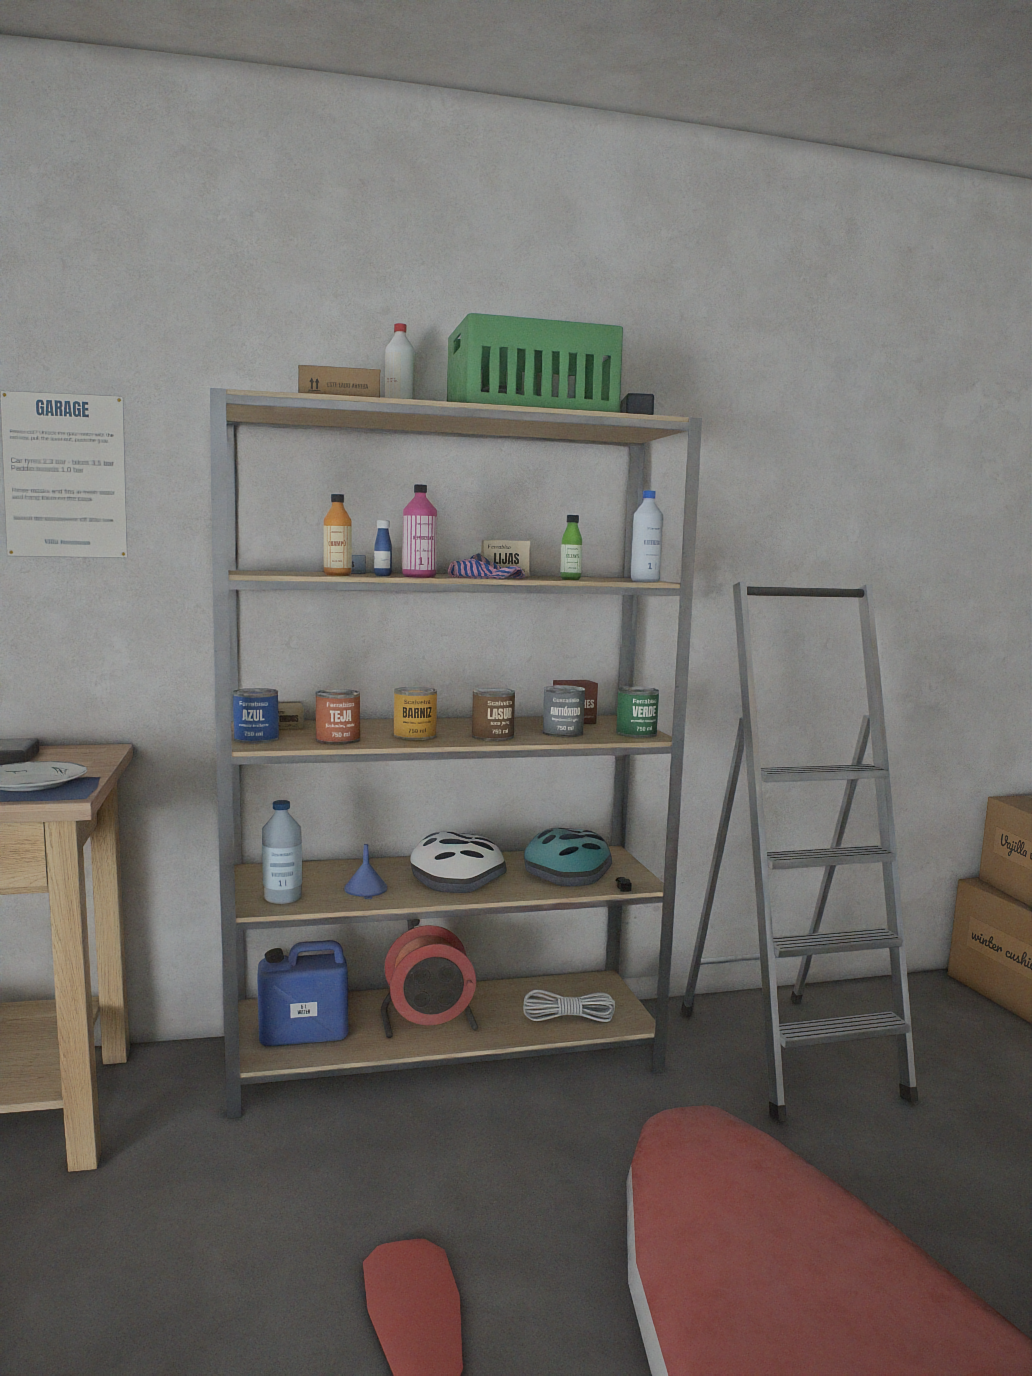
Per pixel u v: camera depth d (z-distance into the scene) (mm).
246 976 2784
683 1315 1615
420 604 2729
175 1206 2057
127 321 2430
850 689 3106
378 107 2487
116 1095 2471
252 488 2570
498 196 2596
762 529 2941
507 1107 2479
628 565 2843
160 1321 1740
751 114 2618
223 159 2420
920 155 2836
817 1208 1871
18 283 2356
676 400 2810
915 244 2909
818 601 3027
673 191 2707
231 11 2157
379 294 2565
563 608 2831
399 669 2745
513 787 2885
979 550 3138
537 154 2602
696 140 2698
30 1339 1683
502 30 2223
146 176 2384
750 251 2789
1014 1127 2422
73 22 2204
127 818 2632
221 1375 1628
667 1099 2533
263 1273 1873
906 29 2147
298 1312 1777
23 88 2286
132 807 2630
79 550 2490
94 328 2414
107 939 2564
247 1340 1706
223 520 2160
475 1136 2350
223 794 2259
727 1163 1984
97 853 2521
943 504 3078
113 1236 1957
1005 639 3219
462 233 2590
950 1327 1586
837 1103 2526
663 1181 1934
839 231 2844
